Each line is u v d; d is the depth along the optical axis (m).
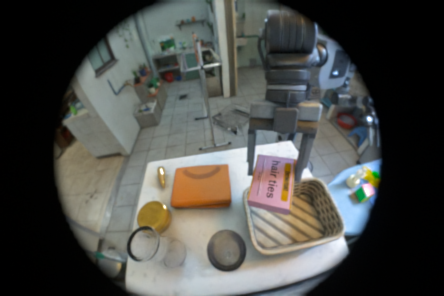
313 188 0.382
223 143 2.073
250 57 4.025
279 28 0.163
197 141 2.207
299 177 0.269
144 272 0.319
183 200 0.406
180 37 3.464
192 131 2.383
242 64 4.161
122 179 1.872
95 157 2.242
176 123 2.588
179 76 4.063
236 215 0.397
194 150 2.086
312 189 0.386
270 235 0.348
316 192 0.375
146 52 3.058
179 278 0.308
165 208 0.384
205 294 0.282
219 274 0.308
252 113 0.234
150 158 2.076
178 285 0.298
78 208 1.620
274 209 0.262
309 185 0.383
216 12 1.904
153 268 0.325
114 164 2.079
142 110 2.484
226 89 2.875
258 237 0.349
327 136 1.986
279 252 0.266
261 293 0.295
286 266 0.301
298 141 1.983
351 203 0.575
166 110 2.944
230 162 0.522
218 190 0.417
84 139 1.881
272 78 0.201
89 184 1.871
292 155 0.513
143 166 1.987
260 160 0.310
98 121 1.657
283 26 0.161
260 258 0.321
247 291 0.279
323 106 2.493
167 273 0.317
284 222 0.364
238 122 2.348
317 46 0.580
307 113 0.209
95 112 1.561
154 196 0.463
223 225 0.383
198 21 3.113
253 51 3.902
